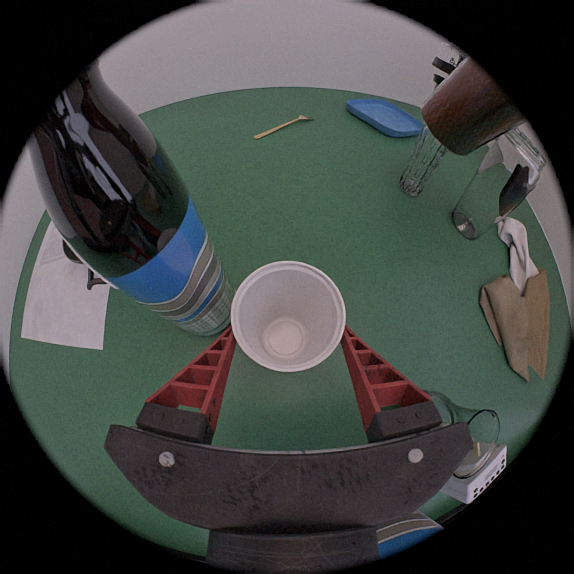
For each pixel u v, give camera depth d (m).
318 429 0.190
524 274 0.240
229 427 0.190
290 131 0.374
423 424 0.066
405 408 0.075
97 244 0.064
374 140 0.375
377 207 0.298
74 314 0.227
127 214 0.065
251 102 0.441
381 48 0.336
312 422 0.193
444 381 0.204
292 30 0.309
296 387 0.208
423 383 0.205
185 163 0.337
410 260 0.265
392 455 0.051
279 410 0.198
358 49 0.356
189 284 0.122
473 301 0.243
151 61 0.314
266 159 0.335
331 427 0.191
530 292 0.225
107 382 0.197
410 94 0.479
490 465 0.094
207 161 0.336
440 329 0.229
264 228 0.279
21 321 0.211
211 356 0.118
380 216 0.291
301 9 0.236
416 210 0.300
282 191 0.305
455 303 0.242
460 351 0.217
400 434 0.066
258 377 0.211
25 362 0.182
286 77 0.465
